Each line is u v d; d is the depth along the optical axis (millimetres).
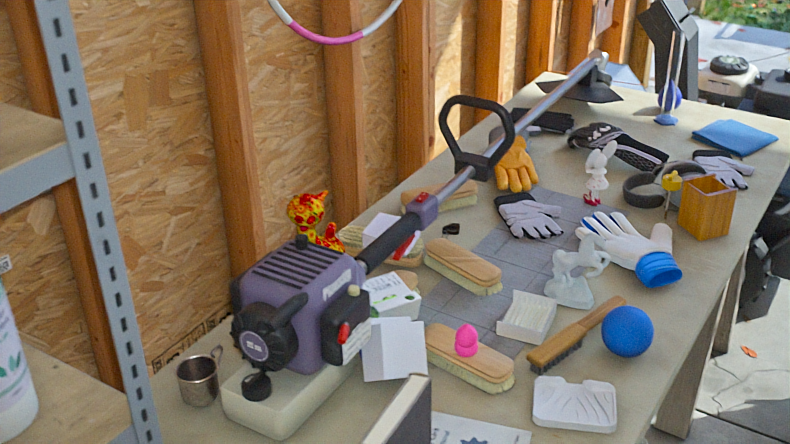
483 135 2302
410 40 2394
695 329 1593
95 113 1606
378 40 2354
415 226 1678
